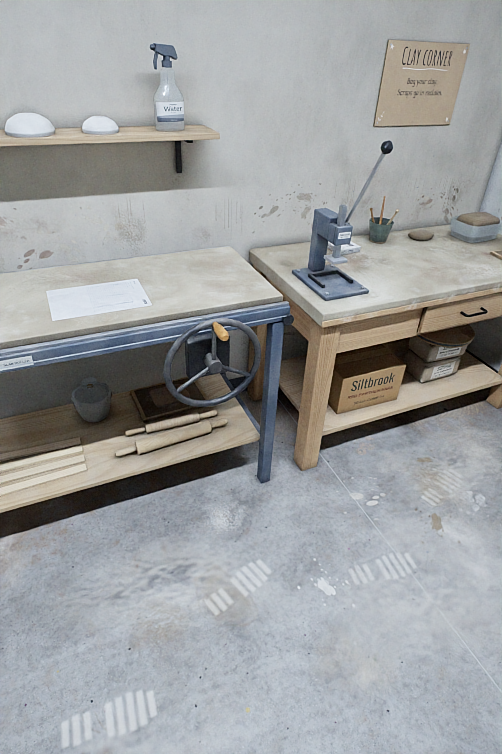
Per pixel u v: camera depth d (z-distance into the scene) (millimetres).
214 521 1874
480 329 2698
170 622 1548
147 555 1741
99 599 1600
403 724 1344
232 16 1587
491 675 1459
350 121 1963
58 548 1748
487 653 1511
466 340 2221
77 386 2126
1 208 1620
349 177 2106
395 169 2181
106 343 1369
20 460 1760
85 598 1600
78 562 1706
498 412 2508
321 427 1991
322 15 1698
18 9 1363
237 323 1410
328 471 2115
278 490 2015
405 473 2125
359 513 1936
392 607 1621
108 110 1590
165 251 1946
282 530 1853
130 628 1527
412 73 1950
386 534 1859
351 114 1948
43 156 1587
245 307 1558
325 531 1858
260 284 1654
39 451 1803
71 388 2119
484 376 2448
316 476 2088
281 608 1601
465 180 2386
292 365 2454
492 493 2052
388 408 2201
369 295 1757
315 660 1472
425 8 1834
